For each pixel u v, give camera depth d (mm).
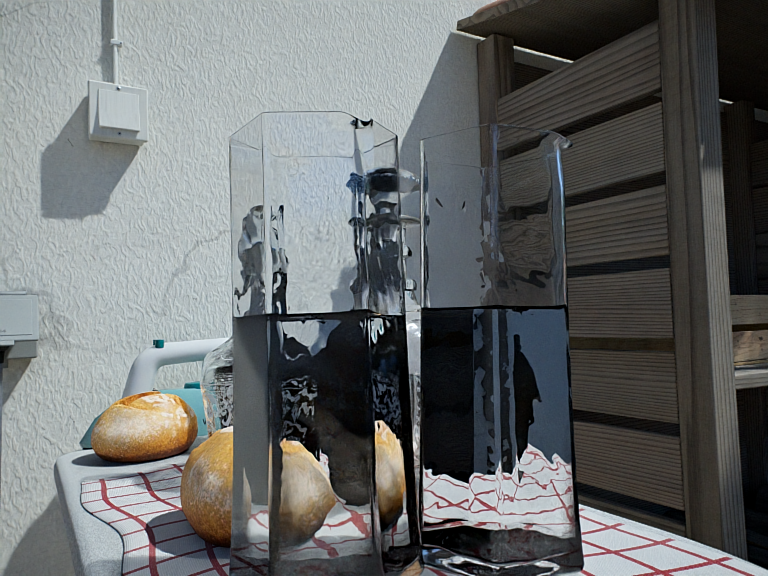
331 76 1123
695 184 875
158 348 846
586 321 1045
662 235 922
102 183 918
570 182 1075
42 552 853
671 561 350
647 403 944
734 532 858
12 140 863
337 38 1134
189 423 697
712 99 893
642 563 349
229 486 381
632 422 1463
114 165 928
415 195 1202
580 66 1057
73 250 893
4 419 840
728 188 1718
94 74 922
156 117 963
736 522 862
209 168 1000
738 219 1704
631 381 969
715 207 882
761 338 1087
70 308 887
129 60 948
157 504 495
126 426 651
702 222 867
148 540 410
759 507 1556
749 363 1061
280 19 1079
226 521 376
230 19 1033
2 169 855
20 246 860
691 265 880
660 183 1569
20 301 803
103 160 920
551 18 1152
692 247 879
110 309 913
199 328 977
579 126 1430
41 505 856
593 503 1034
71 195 896
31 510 850
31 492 851
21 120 870
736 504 864
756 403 1664
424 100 1226
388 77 1186
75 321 889
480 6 1315
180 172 976
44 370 866
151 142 957
